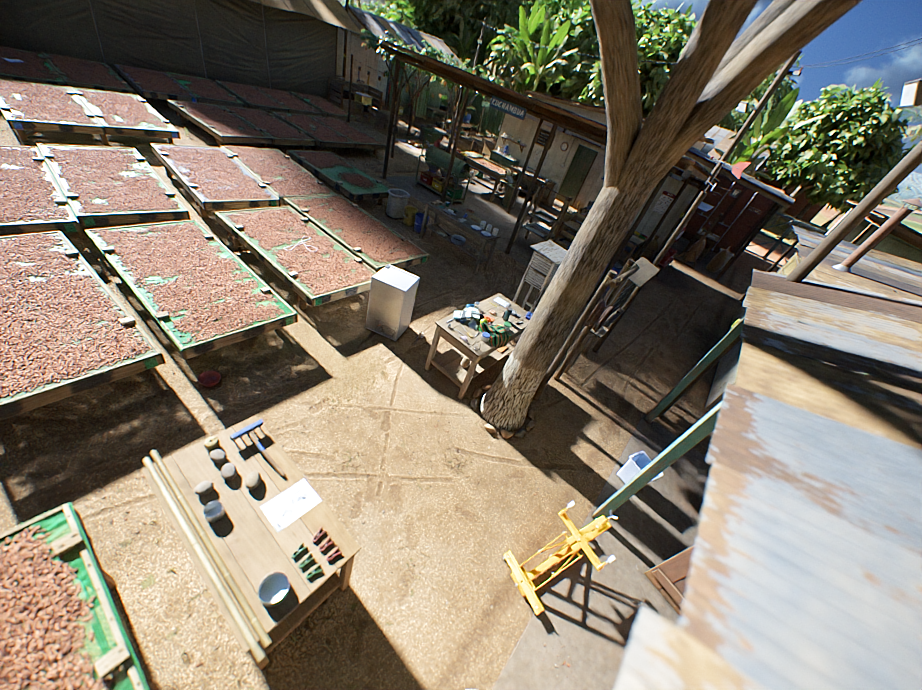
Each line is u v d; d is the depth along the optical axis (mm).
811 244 7279
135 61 10799
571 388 5190
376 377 4317
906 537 1204
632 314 7691
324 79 14974
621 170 2604
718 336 8063
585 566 3271
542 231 8809
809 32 1720
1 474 2607
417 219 7637
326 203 6534
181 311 3681
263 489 2289
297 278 4638
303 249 5202
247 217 5452
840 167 21823
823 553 1128
